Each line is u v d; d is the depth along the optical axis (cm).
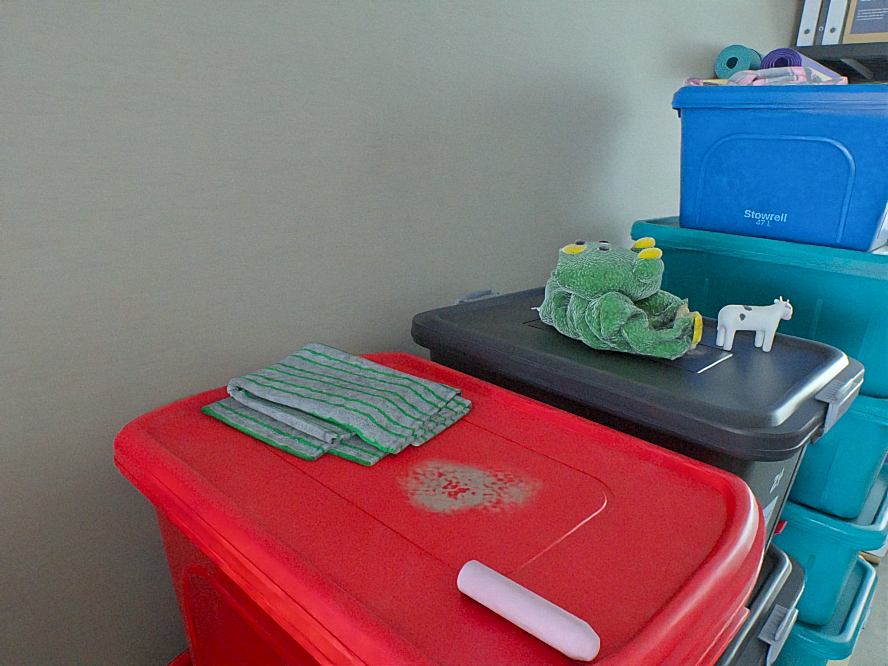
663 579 49.1
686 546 53.4
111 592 90.9
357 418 67.5
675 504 59.7
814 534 145.9
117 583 91.3
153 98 79.6
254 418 70.6
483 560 50.1
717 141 148.1
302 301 104.3
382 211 112.9
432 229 123.7
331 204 104.1
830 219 137.4
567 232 162.0
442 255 127.8
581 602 46.1
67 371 79.5
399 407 71.6
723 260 148.6
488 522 55.2
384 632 40.6
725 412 69.4
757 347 97.8
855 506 142.9
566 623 40.8
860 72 286.5
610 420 80.5
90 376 81.7
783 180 141.4
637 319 86.4
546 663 40.5
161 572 96.3
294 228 99.8
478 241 135.4
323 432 65.5
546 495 60.0
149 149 80.6
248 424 69.3
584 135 157.3
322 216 103.3
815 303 138.0
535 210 148.8
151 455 60.9
